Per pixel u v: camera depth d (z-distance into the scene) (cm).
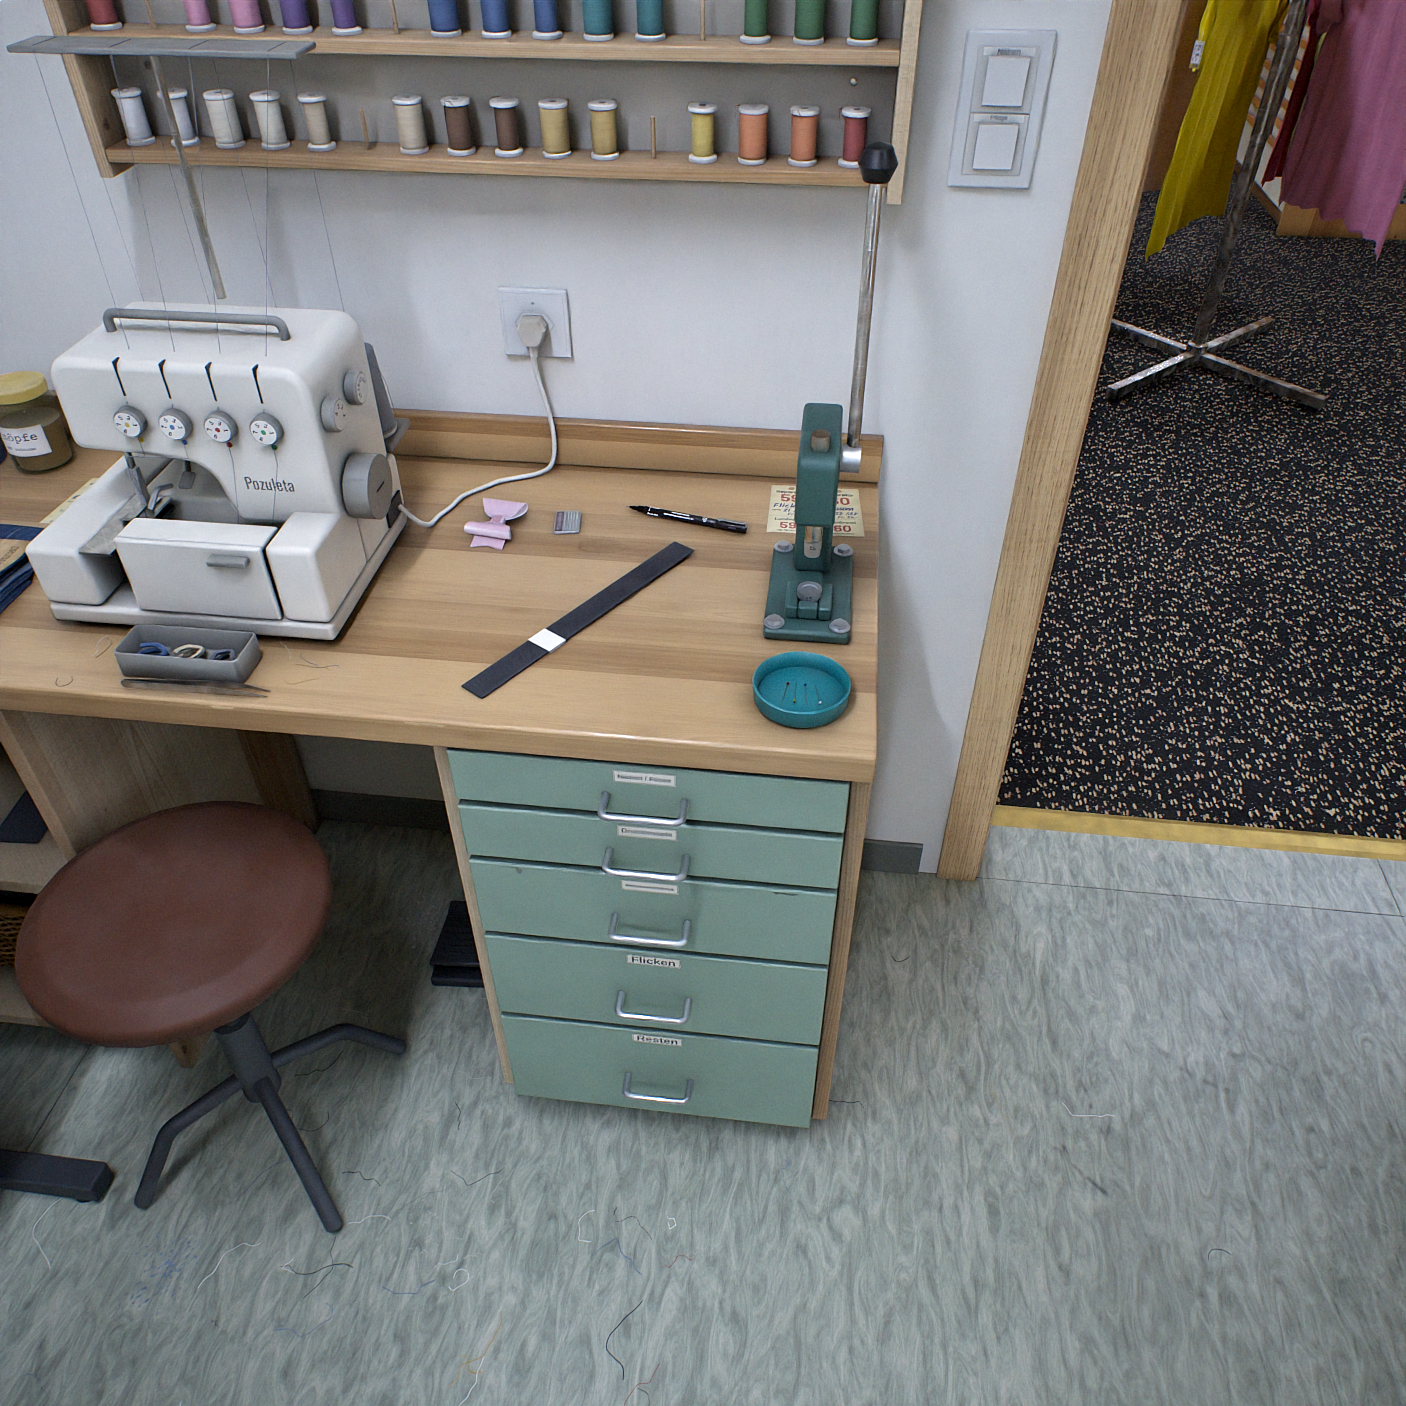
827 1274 140.4
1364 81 267.0
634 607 121.3
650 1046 139.9
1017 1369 132.1
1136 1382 131.0
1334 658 234.1
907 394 135.9
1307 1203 146.9
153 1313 137.2
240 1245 143.4
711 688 110.9
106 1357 133.5
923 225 123.2
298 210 130.8
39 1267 141.4
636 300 132.7
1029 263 124.4
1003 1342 134.3
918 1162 151.4
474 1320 136.4
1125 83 111.1
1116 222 119.4
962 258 124.9
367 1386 131.0
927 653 160.6
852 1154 152.3
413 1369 132.4
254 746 173.0
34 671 113.4
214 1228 145.0
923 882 188.6
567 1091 149.4
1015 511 142.9
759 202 123.8
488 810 115.3
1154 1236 143.8
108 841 130.8
